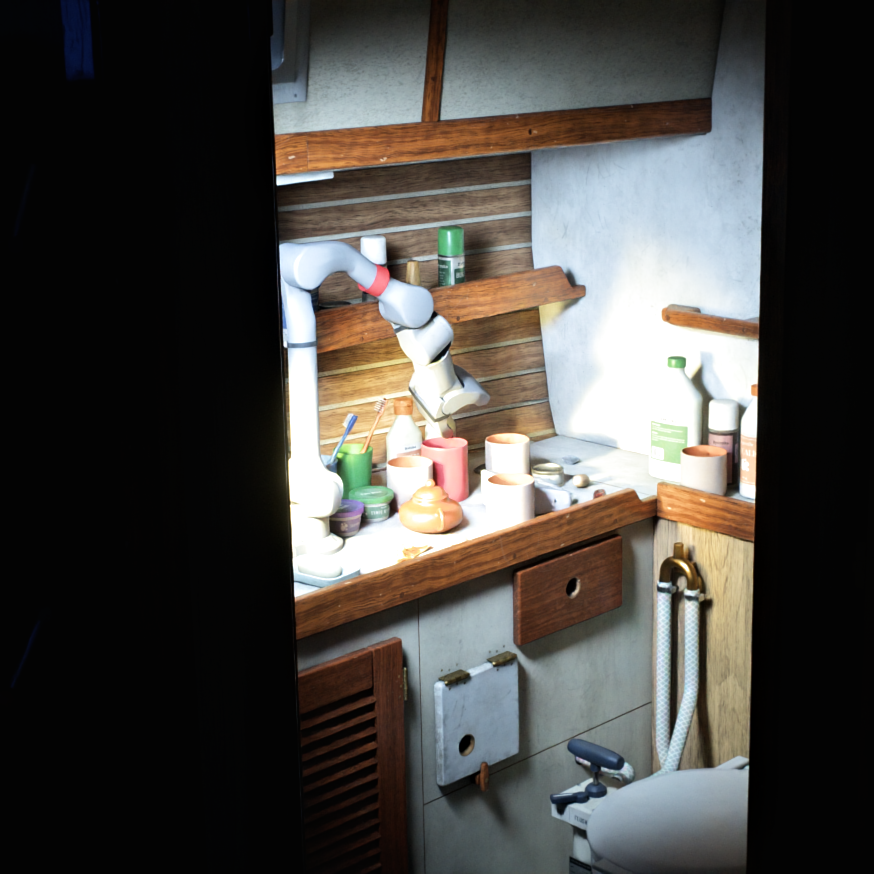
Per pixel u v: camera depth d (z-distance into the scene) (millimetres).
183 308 1551
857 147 2171
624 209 3345
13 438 1596
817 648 2284
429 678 2846
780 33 2044
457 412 3467
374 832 2801
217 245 1565
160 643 1591
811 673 2284
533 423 3561
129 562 1560
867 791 2267
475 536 2969
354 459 3114
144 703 1592
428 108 2835
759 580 2243
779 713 2248
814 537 2237
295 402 2852
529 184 3512
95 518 1652
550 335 3541
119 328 1508
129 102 1477
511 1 2857
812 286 2144
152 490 1558
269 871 1731
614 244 3378
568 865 3171
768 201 2126
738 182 3147
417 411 3417
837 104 2128
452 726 2877
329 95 2731
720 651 3121
